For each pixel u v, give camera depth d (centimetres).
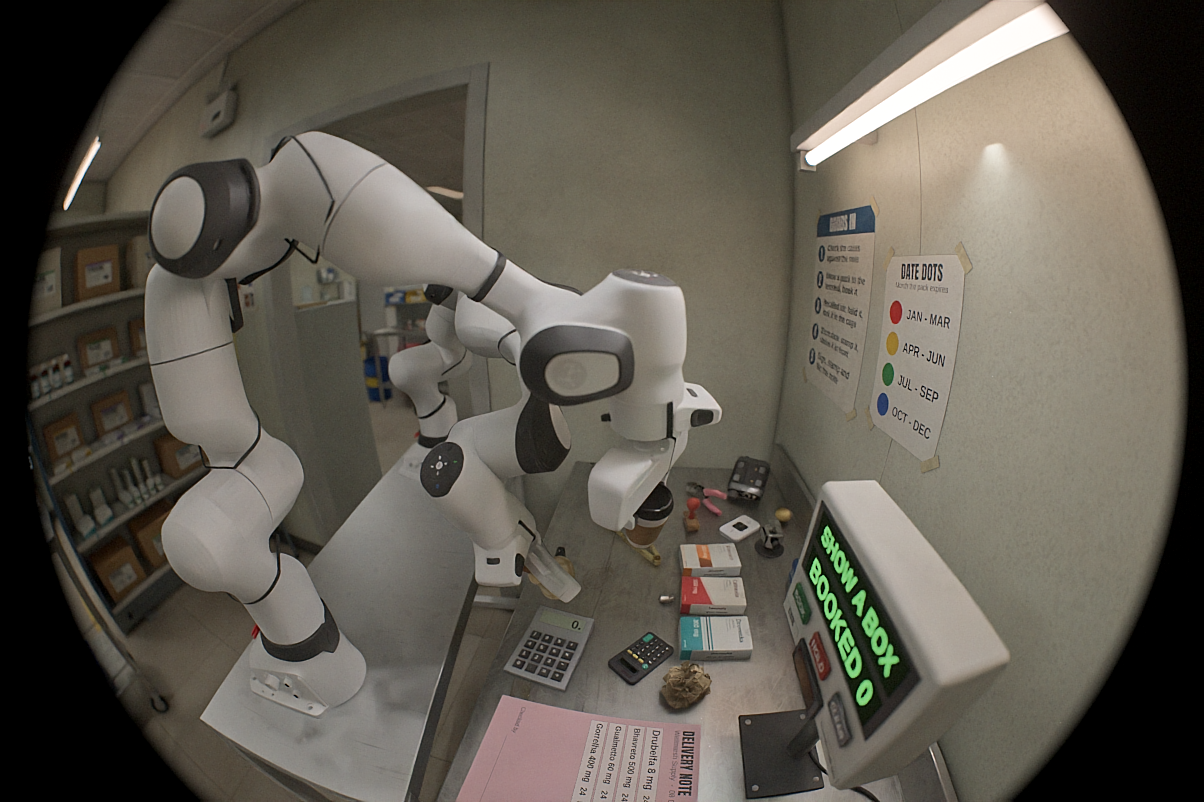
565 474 135.4
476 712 43.4
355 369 210.8
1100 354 16.0
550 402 39.9
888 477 54.7
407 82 101.3
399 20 93.6
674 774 34.8
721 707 44.9
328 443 187.4
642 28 90.4
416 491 100.0
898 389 53.7
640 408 42.1
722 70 92.1
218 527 25.6
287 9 87.9
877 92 34.9
